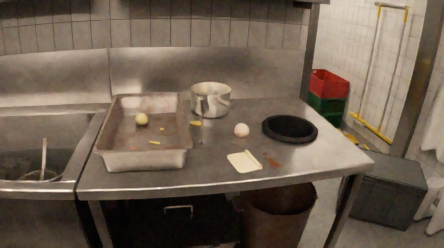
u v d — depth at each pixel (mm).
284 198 1577
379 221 1746
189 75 1416
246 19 1377
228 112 1346
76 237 794
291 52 1496
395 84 2378
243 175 871
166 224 1195
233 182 835
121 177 805
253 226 1262
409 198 1597
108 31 1235
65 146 1261
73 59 1229
